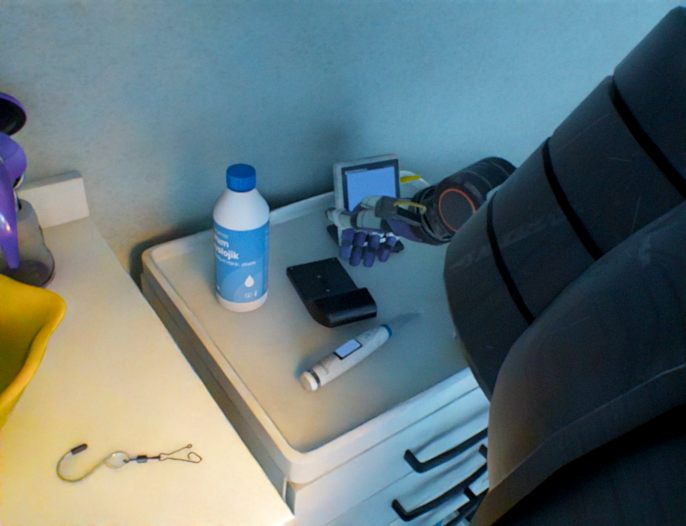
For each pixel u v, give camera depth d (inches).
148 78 31.81
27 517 20.67
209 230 36.71
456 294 6.34
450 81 44.91
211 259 35.85
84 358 25.95
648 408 2.91
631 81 5.39
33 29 27.57
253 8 33.06
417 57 41.78
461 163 50.95
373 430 27.37
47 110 29.79
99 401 24.40
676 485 2.71
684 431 2.83
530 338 4.60
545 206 5.68
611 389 3.60
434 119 46.13
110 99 31.27
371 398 29.26
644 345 3.57
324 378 28.95
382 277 35.99
